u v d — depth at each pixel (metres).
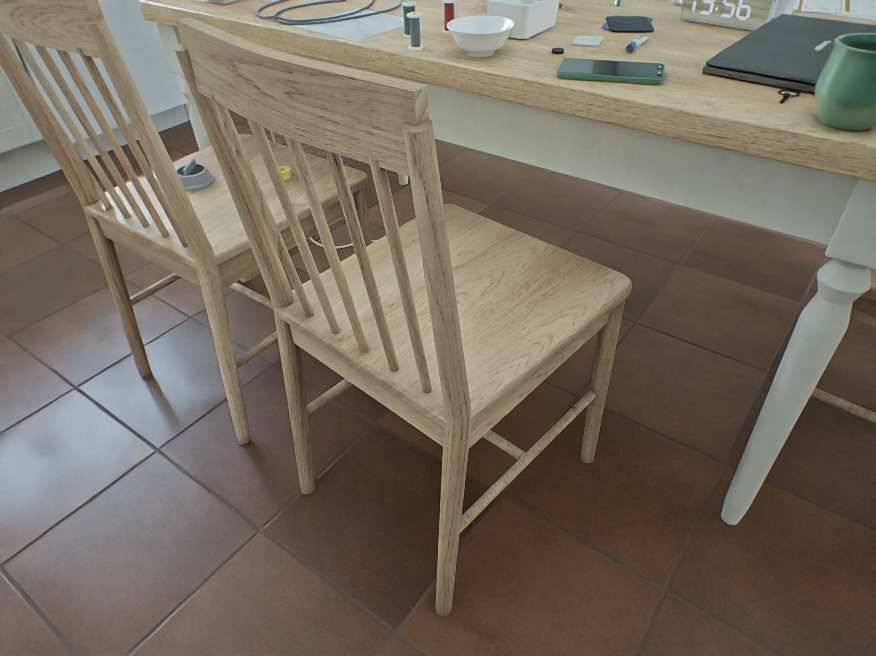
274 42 1.183
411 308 0.713
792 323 1.632
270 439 1.370
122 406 1.459
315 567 1.133
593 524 1.187
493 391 0.832
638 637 1.024
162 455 1.345
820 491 1.232
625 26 1.097
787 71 0.843
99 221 1.289
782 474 1.265
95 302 1.780
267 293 1.793
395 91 0.514
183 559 1.153
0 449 1.368
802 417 1.381
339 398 1.461
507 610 1.063
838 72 0.704
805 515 1.191
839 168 0.731
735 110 0.792
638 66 0.908
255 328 1.670
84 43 0.856
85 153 1.117
